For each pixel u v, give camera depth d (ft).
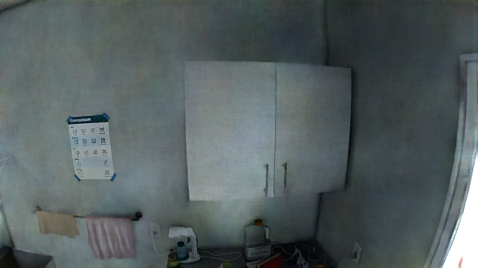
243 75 3.344
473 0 1.237
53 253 4.478
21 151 4.008
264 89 3.413
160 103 4.249
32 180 4.144
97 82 4.029
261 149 3.558
